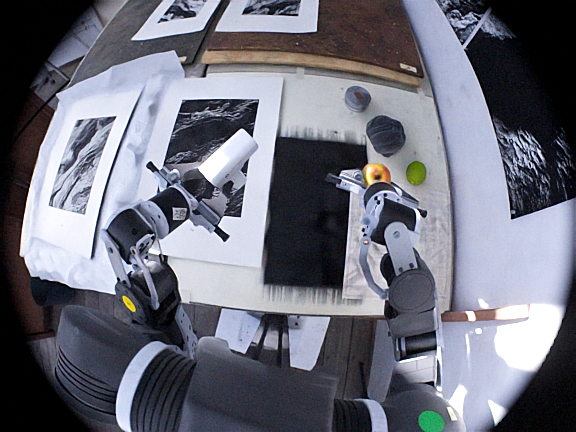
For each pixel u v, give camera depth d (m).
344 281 0.597
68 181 0.636
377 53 0.701
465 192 0.617
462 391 0.455
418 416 0.157
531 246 0.346
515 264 0.391
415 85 0.700
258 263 0.589
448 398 0.501
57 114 0.684
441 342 0.313
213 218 0.369
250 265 0.592
